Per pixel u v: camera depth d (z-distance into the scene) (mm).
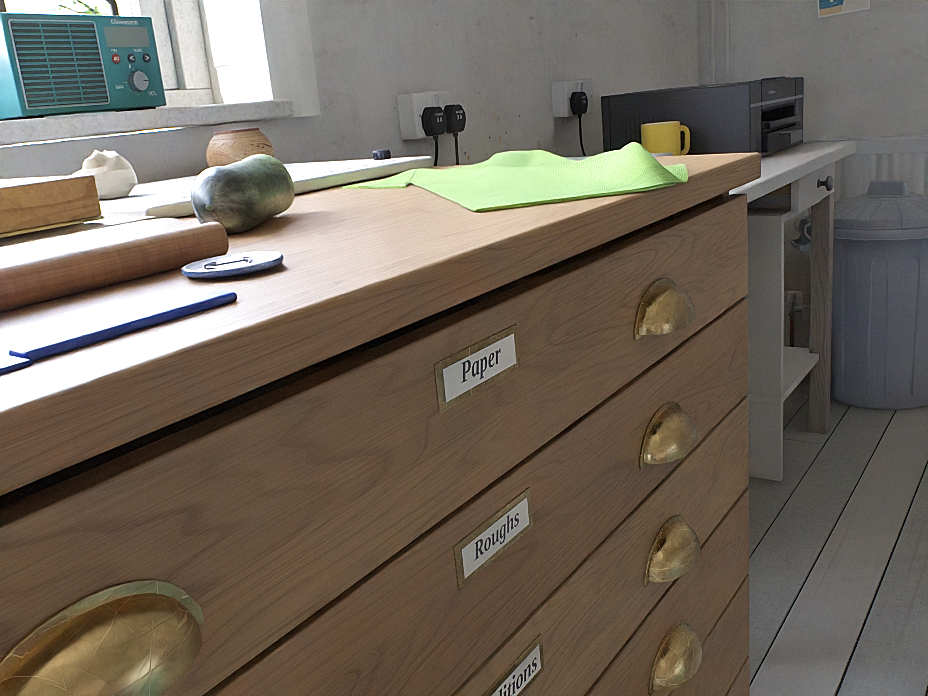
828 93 2715
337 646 446
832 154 1921
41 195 627
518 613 598
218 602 379
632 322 715
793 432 2302
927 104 2572
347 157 1557
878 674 1364
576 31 2208
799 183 1827
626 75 2465
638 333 722
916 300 2268
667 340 781
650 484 775
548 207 648
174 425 645
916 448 2138
